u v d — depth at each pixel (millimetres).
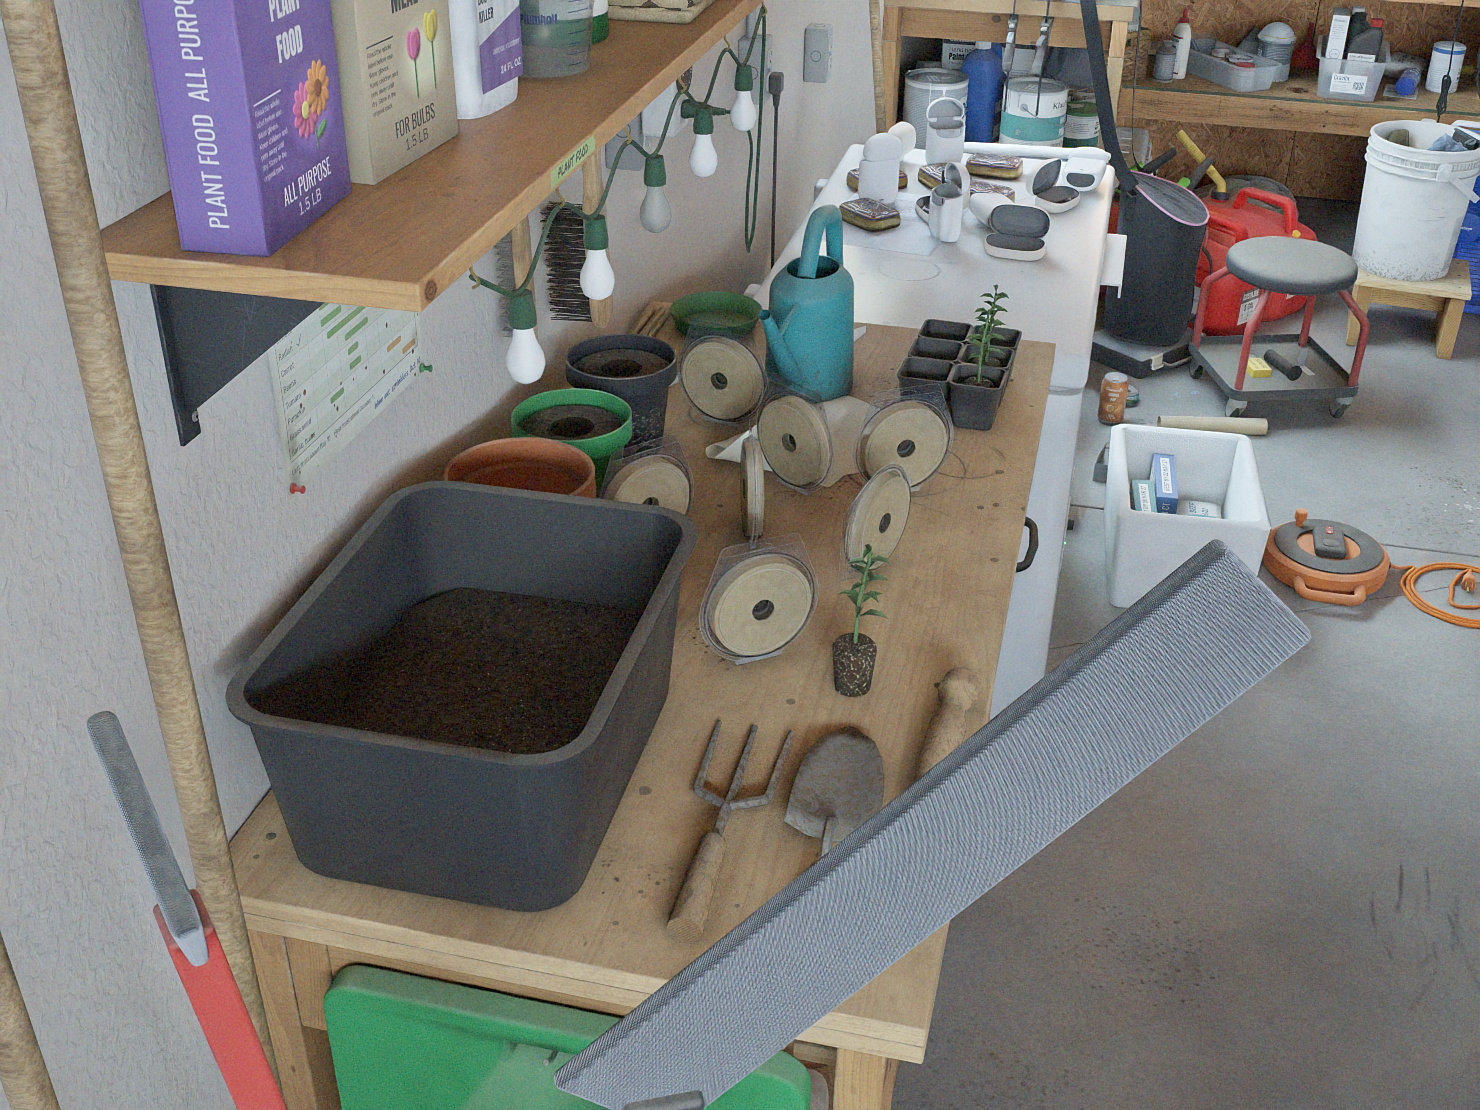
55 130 764
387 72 1081
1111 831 2655
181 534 1159
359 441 1427
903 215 2753
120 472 861
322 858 1229
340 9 1033
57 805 1054
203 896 1026
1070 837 2641
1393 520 3568
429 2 1119
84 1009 1116
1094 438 3904
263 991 1331
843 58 3555
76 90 972
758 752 1389
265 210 958
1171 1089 2191
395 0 1074
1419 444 3895
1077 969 2385
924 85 4131
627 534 1423
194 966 650
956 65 4428
